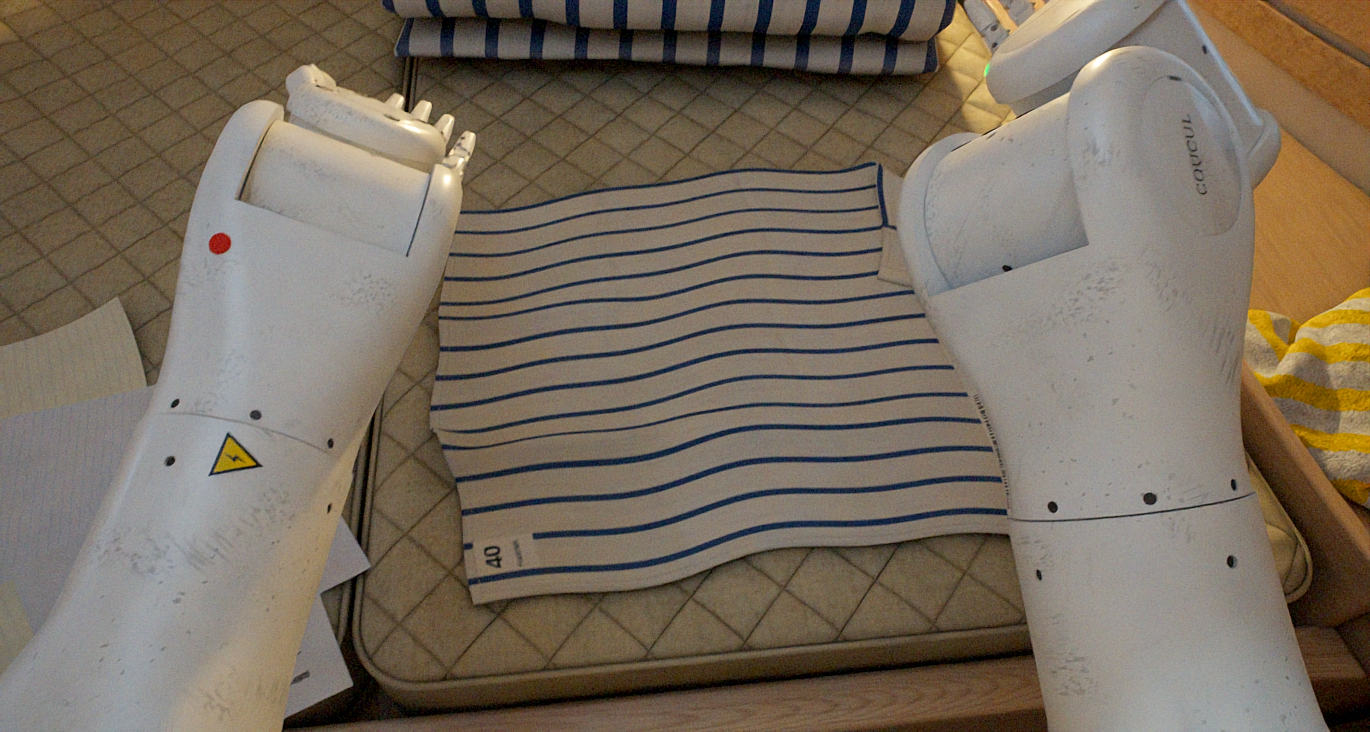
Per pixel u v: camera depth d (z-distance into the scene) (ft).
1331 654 2.323
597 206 2.903
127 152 2.994
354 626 2.103
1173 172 0.896
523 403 2.429
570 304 2.618
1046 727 2.487
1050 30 1.074
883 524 2.251
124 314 2.529
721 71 3.405
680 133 3.169
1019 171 0.974
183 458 0.980
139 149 3.010
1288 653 0.881
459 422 2.380
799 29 3.116
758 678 2.253
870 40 3.251
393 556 2.180
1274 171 3.238
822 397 2.482
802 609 2.139
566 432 2.332
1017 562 1.022
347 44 3.424
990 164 1.017
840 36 3.252
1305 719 0.867
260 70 3.307
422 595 2.117
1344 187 3.197
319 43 3.414
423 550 2.193
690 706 2.177
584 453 2.316
